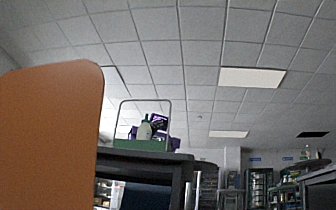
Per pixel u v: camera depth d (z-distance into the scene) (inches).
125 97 183.56
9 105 16.37
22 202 13.43
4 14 97.16
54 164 13.57
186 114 203.29
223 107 182.29
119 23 105.88
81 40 119.64
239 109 182.63
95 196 290.26
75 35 115.59
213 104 179.71
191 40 113.40
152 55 128.55
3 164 14.79
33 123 14.95
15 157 14.60
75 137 13.77
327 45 95.84
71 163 13.31
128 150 28.08
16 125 15.40
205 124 221.90
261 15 89.59
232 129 228.40
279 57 114.41
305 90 141.20
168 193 59.43
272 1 80.60
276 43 104.57
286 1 78.45
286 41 101.44
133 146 32.88
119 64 140.06
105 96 185.59
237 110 184.83
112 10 98.01
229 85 148.47
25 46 125.35
